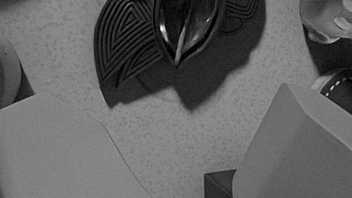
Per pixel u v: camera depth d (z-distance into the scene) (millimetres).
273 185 139
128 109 252
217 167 277
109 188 78
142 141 258
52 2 230
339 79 283
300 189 127
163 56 243
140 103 254
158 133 260
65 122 96
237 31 254
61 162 83
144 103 255
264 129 154
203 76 265
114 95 248
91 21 238
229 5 252
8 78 164
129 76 241
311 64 291
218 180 258
